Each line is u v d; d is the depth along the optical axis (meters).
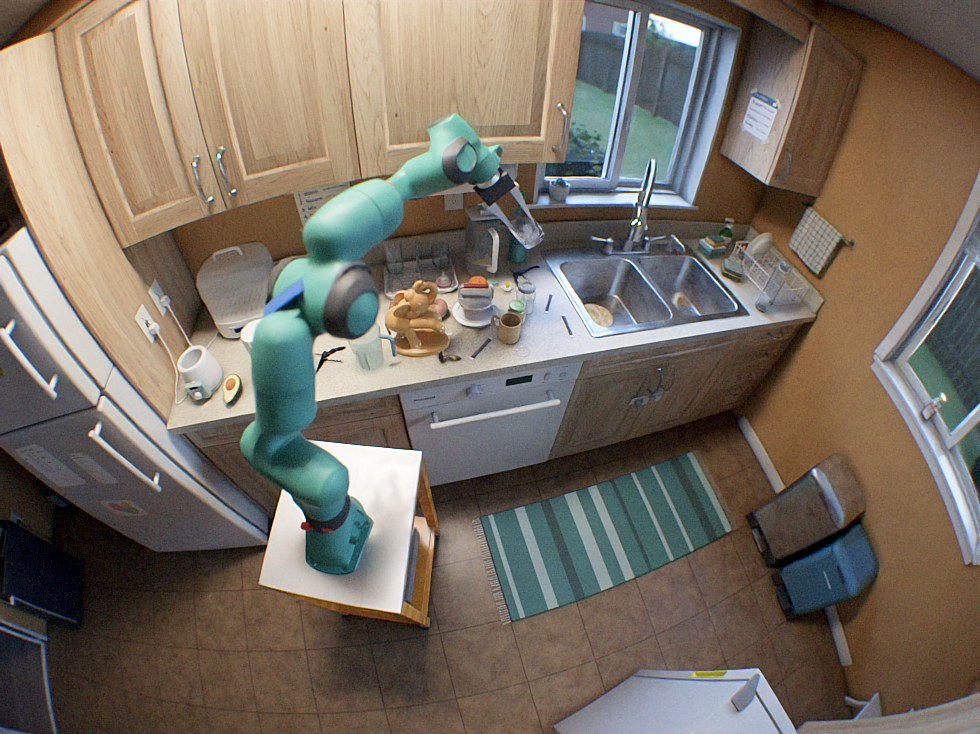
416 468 1.063
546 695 1.279
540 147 0.942
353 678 1.294
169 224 0.794
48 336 0.499
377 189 0.579
